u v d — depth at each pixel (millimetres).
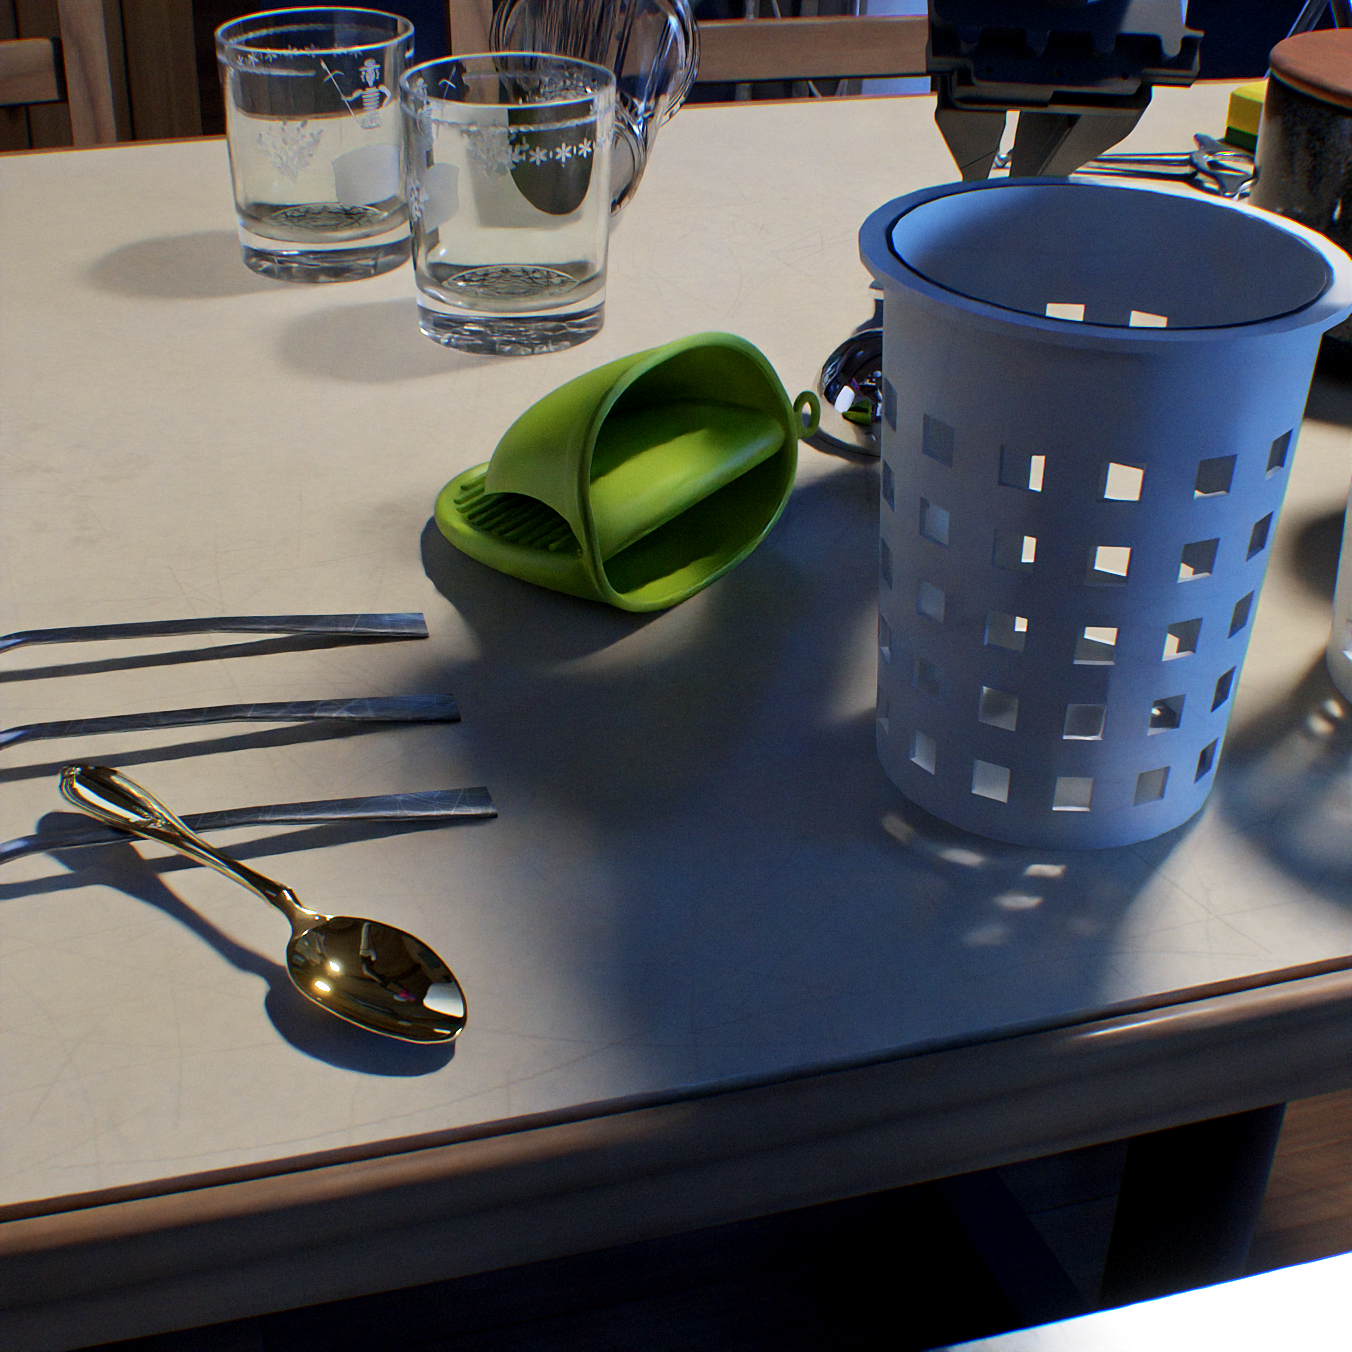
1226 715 497
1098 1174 1449
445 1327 1314
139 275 834
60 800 498
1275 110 742
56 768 511
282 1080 412
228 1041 422
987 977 447
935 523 533
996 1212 1365
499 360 757
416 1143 401
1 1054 416
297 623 567
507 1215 402
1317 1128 1493
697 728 535
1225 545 452
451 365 752
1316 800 511
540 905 466
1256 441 440
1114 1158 1464
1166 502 438
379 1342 1301
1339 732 539
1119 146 1036
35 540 621
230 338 773
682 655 568
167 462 673
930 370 445
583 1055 422
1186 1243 1043
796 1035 429
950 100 588
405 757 519
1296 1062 450
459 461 678
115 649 564
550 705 543
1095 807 483
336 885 471
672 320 798
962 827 496
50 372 740
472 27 1379
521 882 474
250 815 479
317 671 556
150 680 550
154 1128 399
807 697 550
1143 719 471
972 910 468
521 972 445
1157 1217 1045
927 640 479
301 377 739
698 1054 423
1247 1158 1013
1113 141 607
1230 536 451
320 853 482
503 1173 396
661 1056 422
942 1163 432
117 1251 377
